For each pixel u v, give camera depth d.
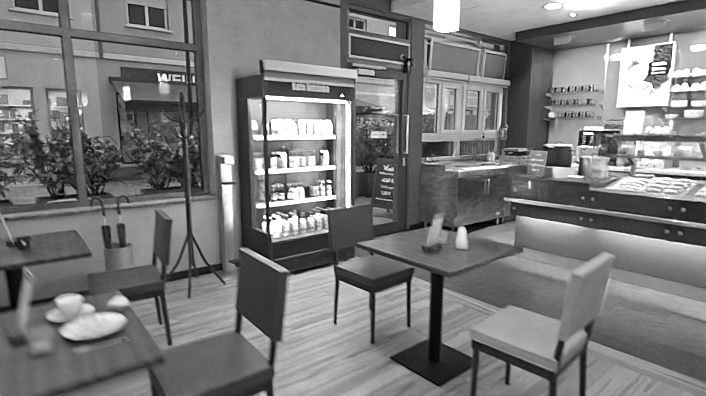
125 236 3.633
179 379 1.654
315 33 4.684
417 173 6.024
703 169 5.445
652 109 6.229
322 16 4.714
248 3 4.163
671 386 2.388
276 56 4.422
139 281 2.720
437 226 2.413
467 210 5.797
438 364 2.585
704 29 5.685
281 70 3.791
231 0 4.054
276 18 4.369
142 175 6.193
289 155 4.530
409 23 5.584
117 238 3.687
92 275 2.830
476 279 4.094
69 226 3.452
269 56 4.373
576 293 1.700
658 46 5.983
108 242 3.508
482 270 4.358
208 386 1.610
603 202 3.959
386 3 5.273
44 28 3.320
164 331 3.025
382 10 5.246
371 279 2.774
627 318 3.252
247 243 4.336
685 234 3.497
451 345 2.837
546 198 4.378
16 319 1.530
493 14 5.458
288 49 4.500
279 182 4.494
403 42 5.560
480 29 6.271
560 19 5.695
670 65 5.898
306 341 2.886
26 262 2.195
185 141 3.637
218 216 4.241
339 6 4.831
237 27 4.124
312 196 4.699
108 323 1.489
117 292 1.786
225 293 3.729
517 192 4.623
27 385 1.136
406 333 3.004
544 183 4.379
